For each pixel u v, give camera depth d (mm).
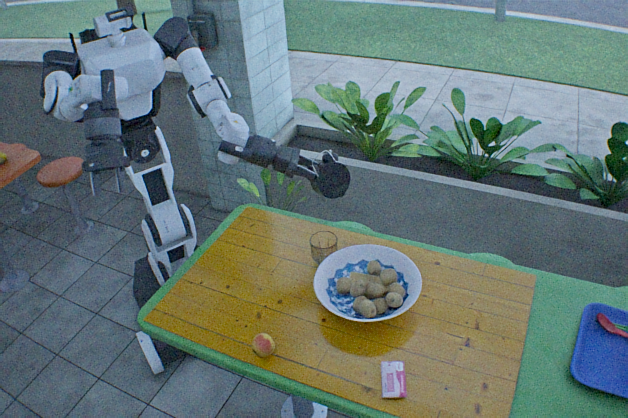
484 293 1418
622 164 2009
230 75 2482
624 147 1930
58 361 2198
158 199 1947
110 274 2686
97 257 2809
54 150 3768
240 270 1562
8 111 3778
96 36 1626
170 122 3004
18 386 2074
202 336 1353
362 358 1266
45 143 3774
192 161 3117
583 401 1102
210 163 2910
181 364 2177
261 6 2400
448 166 2565
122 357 2216
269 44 2551
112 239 2939
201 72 1641
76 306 2493
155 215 1905
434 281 1472
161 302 1465
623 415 1053
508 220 2288
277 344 1319
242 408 1984
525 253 2347
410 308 1394
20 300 2539
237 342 1331
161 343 2043
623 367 1157
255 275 1540
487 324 1325
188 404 2006
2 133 4020
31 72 3347
